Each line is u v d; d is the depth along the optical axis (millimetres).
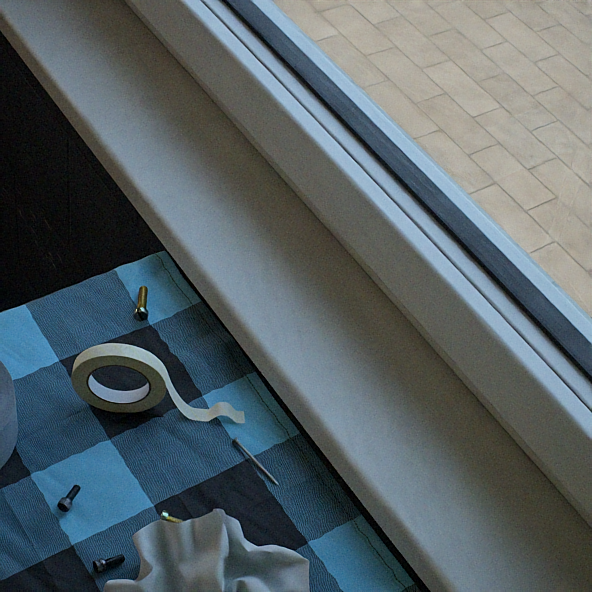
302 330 909
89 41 1119
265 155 1032
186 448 869
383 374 891
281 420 900
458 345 842
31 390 883
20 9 1139
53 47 1105
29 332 921
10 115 1321
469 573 783
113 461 852
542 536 811
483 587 777
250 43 988
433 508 814
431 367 902
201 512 834
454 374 901
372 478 824
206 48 1008
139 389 875
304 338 903
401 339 918
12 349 907
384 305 940
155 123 1050
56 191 1275
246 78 966
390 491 819
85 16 1146
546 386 776
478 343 820
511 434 863
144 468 852
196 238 959
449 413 874
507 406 817
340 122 933
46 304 942
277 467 870
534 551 802
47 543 798
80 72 1085
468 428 867
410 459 840
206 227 970
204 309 965
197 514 832
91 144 1045
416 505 814
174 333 943
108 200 1144
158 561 783
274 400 912
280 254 961
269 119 958
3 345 908
